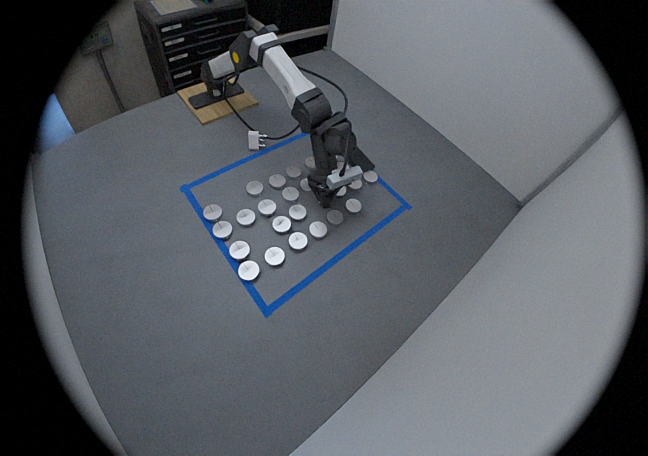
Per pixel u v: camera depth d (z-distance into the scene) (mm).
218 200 755
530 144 836
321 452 372
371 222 803
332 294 673
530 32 666
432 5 832
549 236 399
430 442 197
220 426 496
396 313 676
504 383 189
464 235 836
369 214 816
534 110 774
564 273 255
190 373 535
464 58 855
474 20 764
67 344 485
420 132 1060
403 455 209
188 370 537
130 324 558
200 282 634
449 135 1055
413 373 387
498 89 826
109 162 758
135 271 618
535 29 650
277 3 1431
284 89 628
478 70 842
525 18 653
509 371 198
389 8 952
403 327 660
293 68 612
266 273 673
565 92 680
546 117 757
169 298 603
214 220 709
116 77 1678
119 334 543
